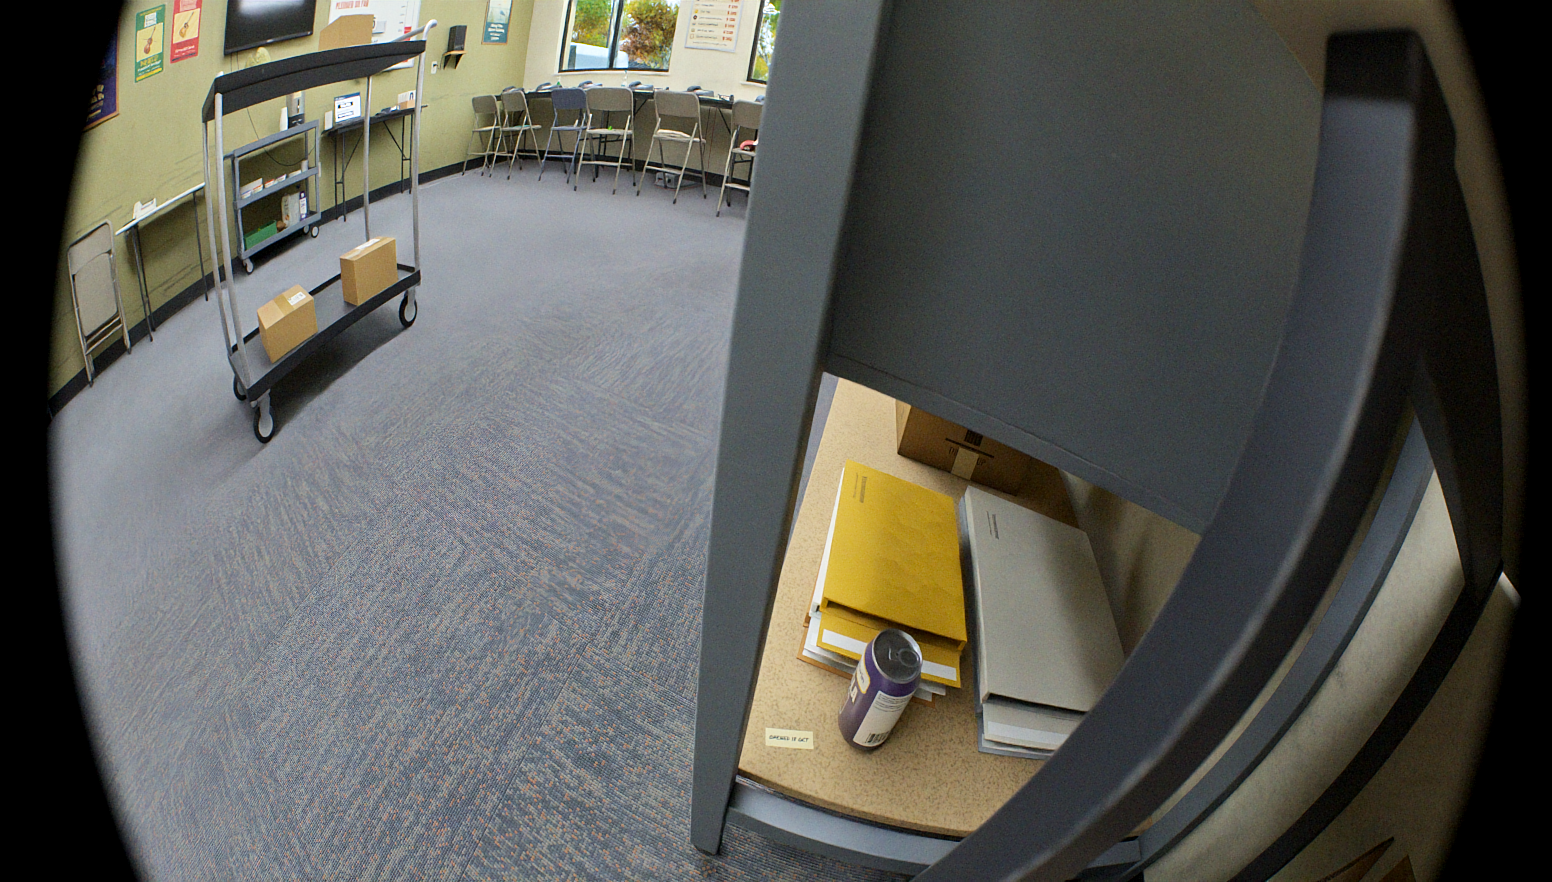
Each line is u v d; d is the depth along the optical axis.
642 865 0.438
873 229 0.203
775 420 0.199
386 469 0.758
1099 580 0.680
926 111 0.176
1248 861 0.169
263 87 0.315
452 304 1.433
